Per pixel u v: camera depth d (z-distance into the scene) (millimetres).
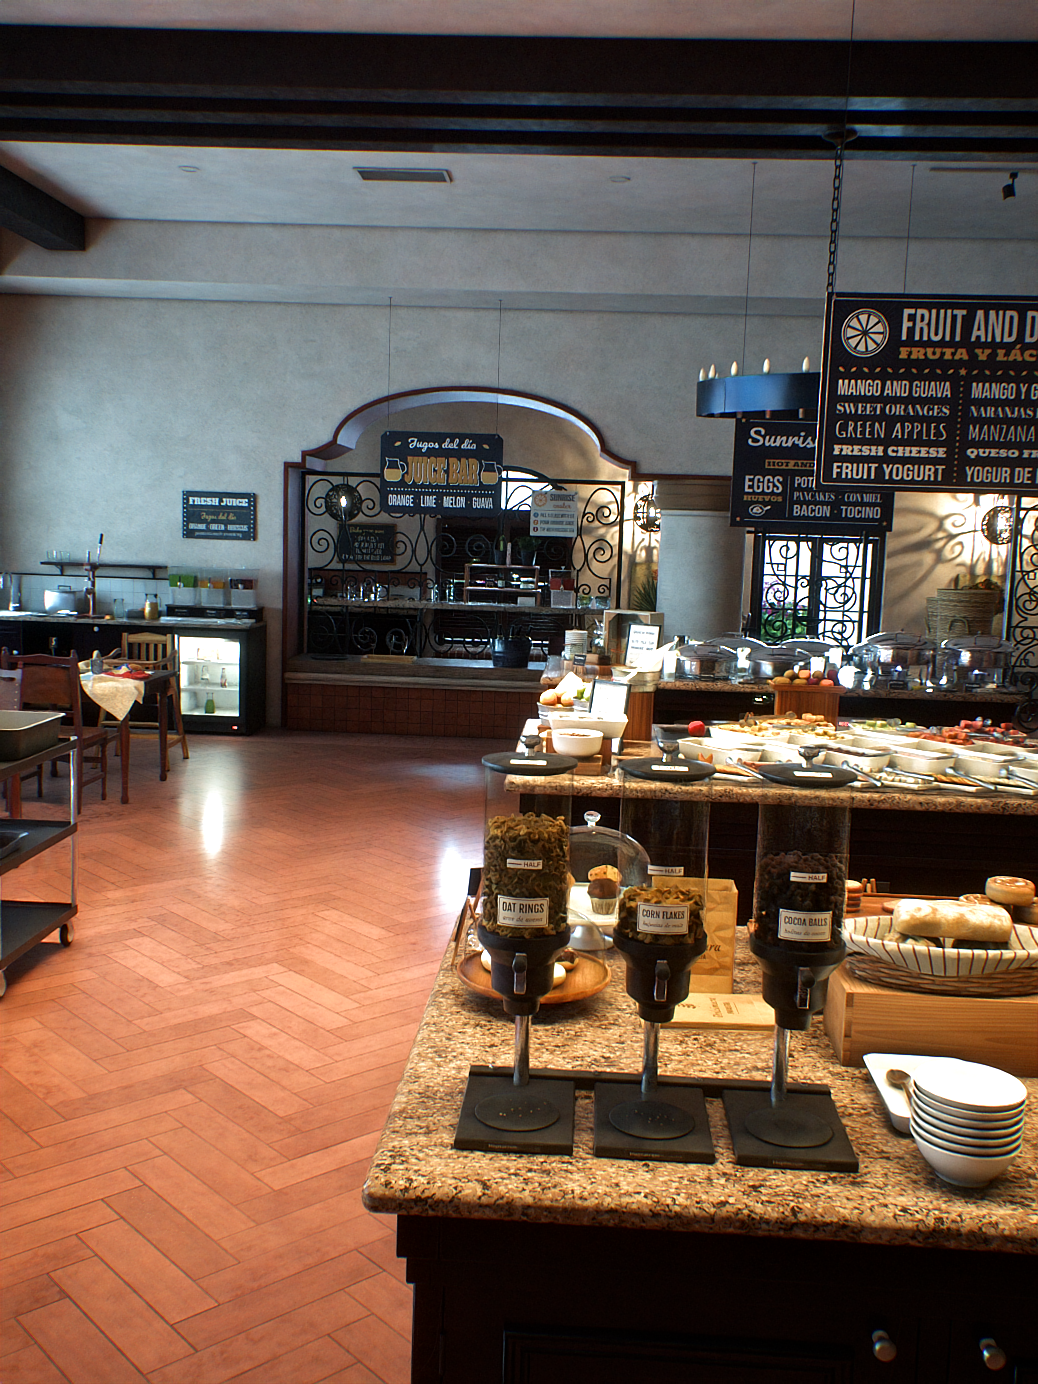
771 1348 1873
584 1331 1894
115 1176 3699
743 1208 1795
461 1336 1907
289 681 11430
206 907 6240
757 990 2624
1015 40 6118
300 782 9260
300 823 8016
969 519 14105
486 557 14383
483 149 7245
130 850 7247
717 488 11216
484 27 6142
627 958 1946
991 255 10099
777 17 5917
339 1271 3268
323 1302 3138
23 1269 3241
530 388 11229
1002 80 6155
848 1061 2262
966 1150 1821
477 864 7188
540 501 11773
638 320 11115
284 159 8502
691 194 9022
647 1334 1892
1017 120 6568
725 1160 1913
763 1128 1975
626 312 11112
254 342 11301
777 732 5551
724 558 11388
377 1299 3157
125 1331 3009
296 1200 3597
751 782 4721
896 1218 1785
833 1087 2178
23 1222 3452
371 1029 4812
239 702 11062
